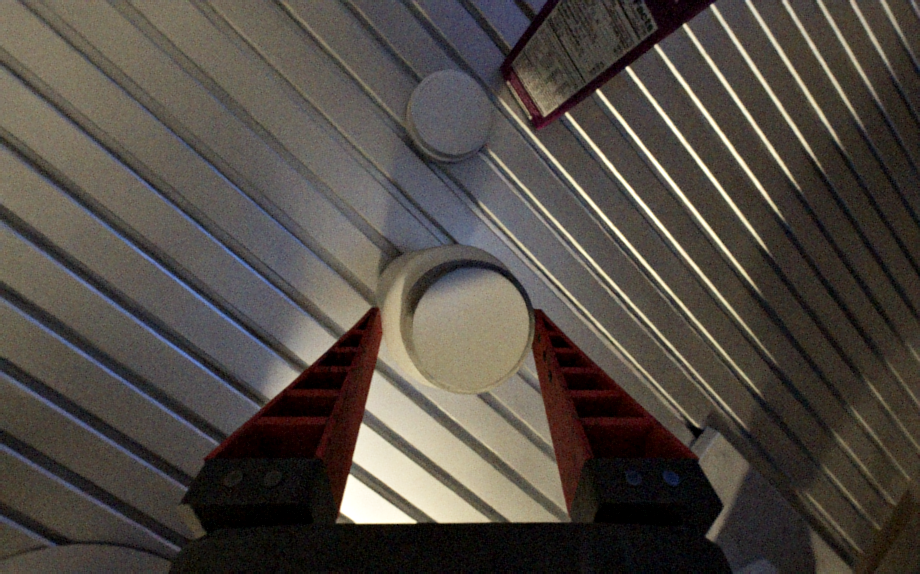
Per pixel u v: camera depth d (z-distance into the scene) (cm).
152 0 26.2
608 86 35.2
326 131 29.6
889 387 47.5
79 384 26.5
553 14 23.8
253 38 27.8
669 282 38.3
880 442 47.8
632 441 11.7
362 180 30.3
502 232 34.8
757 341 41.8
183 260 27.6
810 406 44.6
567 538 8.0
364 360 14.5
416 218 31.7
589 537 8.0
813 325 43.6
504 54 33.8
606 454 12.0
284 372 29.8
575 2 22.0
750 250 40.6
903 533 165.9
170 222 27.3
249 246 28.6
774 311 42.1
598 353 36.7
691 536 8.4
